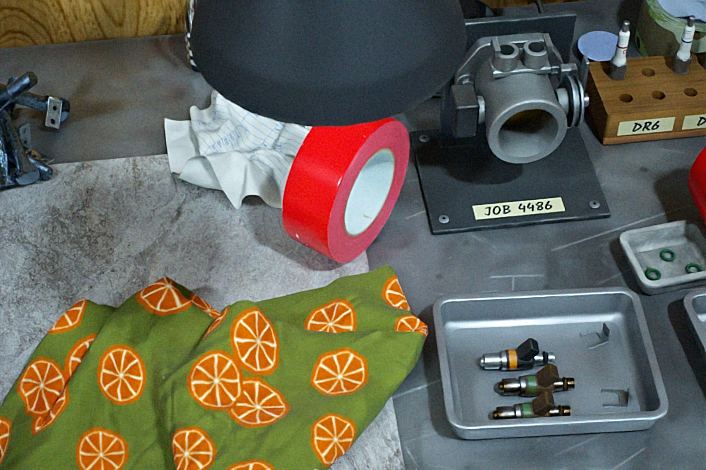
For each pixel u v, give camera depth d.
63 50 1.308
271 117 0.637
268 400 0.974
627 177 1.183
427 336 1.051
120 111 1.243
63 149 1.205
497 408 0.980
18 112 1.241
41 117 1.236
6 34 1.307
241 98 0.641
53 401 0.991
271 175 1.170
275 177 1.164
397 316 1.031
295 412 0.959
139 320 1.005
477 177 1.173
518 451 0.974
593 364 1.027
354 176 1.028
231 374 0.969
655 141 1.217
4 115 1.170
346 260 1.085
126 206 1.148
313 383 0.995
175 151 1.196
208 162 1.143
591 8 1.362
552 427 0.968
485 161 1.188
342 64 0.621
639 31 1.304
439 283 1.091
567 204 1.149
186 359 0.974
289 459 0.922
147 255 1.107
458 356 1.032
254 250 1.112
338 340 1.013
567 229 1.136
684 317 1.067
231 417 0.950
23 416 0.968
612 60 1.213
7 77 1.278
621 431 0.987
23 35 1.310
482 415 0.992
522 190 1.162
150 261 1.102
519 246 1.122
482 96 1.104
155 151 1.204
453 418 0.958
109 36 1.326
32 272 1.093
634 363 1.025
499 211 1.142
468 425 0.954
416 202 1.159
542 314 1.056
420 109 1.247
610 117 1.187
